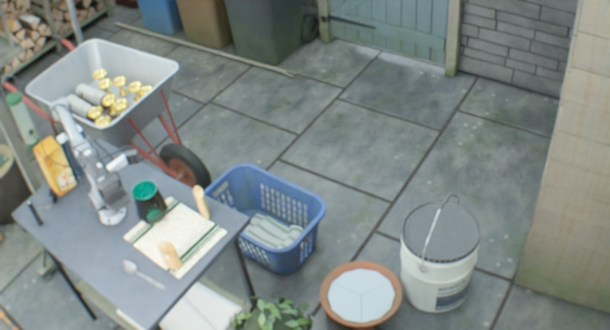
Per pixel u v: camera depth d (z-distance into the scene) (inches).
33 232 68.49
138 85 118.87
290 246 92.78
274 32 150.87
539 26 134.72
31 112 141.38
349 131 134.01
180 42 168.23
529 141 129.42
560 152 76.75
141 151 108.61
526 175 120.27
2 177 101.21
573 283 89.35
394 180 120.44
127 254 66.86
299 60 159.62
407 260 88.78
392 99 143.92
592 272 85.83
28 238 103.43
